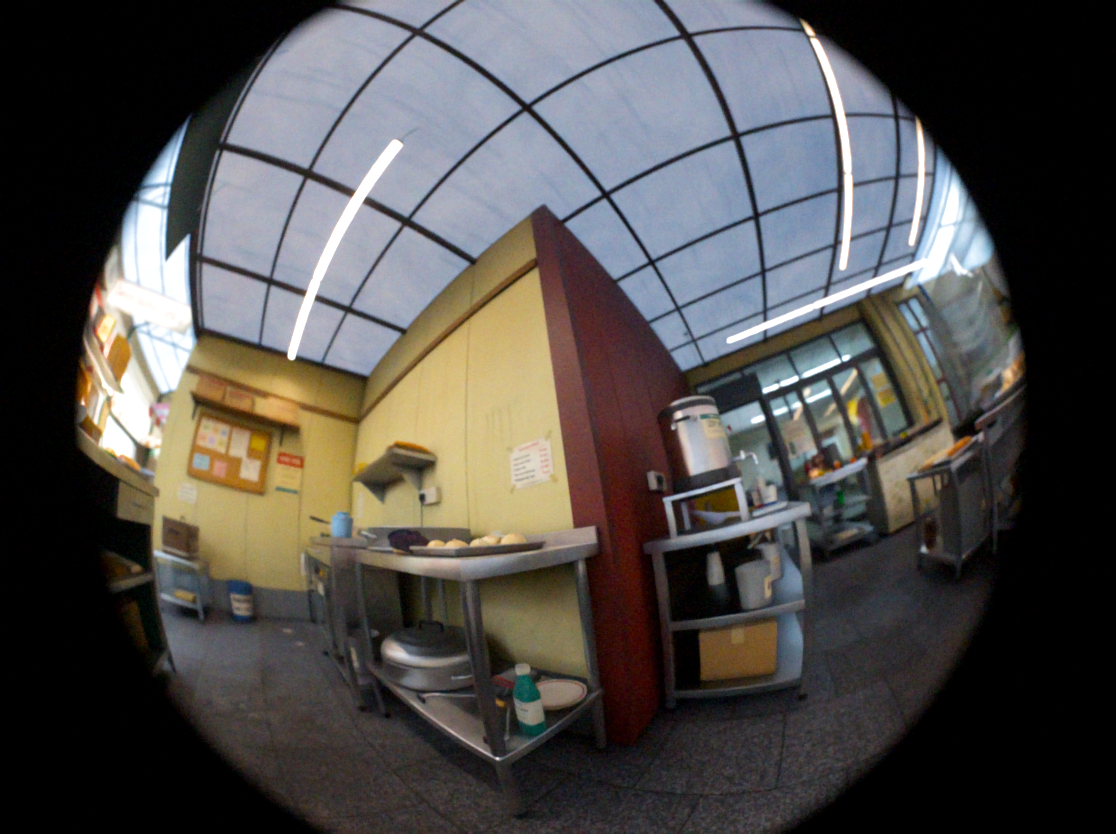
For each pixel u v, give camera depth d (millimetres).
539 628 886
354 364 2863
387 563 650
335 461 2520
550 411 1108
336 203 1174
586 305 1415
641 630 810
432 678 633
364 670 817
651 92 817
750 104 710
